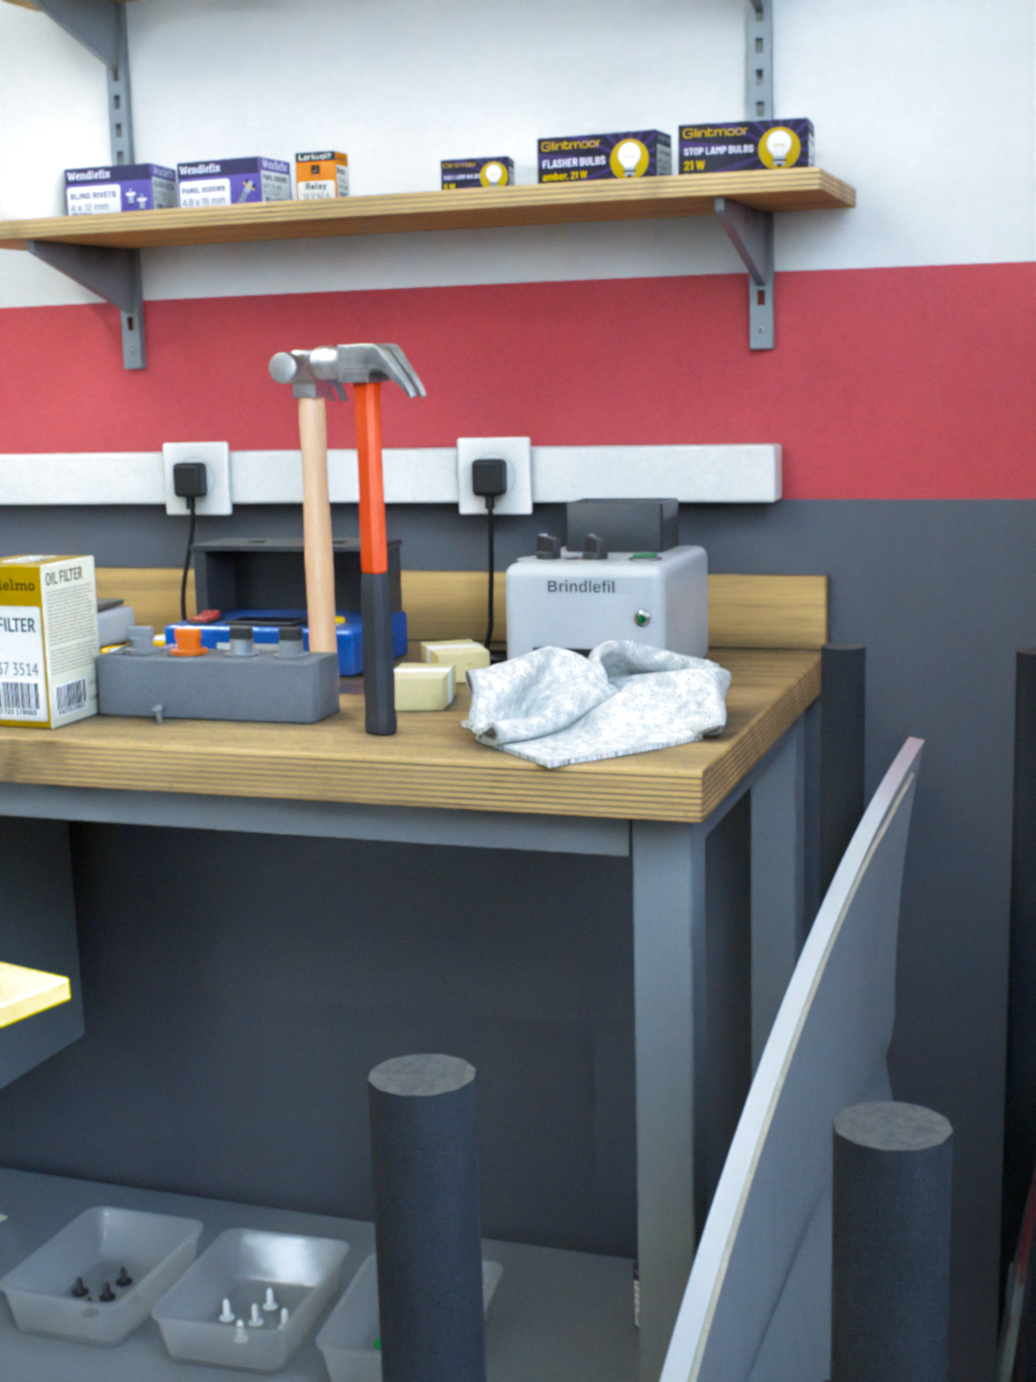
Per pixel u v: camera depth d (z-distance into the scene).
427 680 1.622
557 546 1.742
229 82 2.031
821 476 1.890
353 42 1.973
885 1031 1.397
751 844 1.901
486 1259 2.096
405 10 1.947
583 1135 2.123
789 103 1.831
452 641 1.836
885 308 1.837
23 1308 2.009
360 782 1.458
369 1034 2.194
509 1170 2.164
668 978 1.448
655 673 1.589
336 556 1.943
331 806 1.526
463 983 2.139
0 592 1.585
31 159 2.132
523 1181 2.161
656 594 1.674
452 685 1.682
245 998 2.245
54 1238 2.174
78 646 1.626
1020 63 1.751
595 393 1.955
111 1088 2.339
